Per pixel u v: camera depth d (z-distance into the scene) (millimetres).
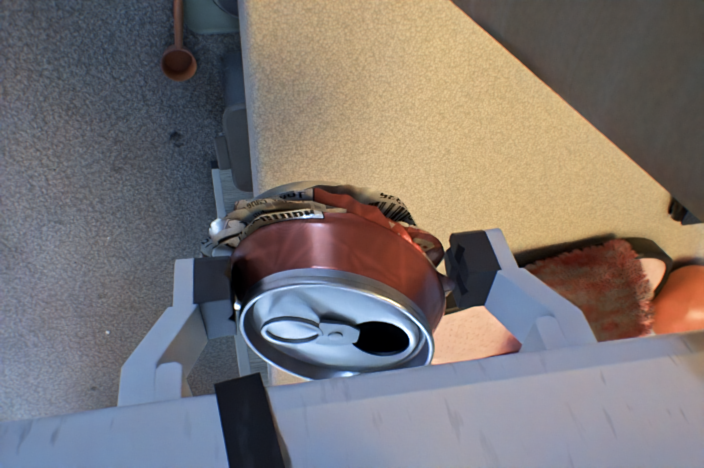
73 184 1303
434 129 334
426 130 333
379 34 289
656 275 456
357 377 130
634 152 105
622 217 428
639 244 438
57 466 113
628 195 414
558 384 130
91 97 1191
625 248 422
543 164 374
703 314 454
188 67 1201
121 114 1230
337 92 304
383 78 305
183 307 149
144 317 1610
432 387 128
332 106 308
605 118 111
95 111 1212
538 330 149
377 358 178
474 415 125
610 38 108
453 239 173
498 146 355
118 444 117
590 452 121
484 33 304
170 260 1508
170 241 1470
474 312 409
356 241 151
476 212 386
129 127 1253
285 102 299
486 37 306
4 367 1592
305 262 151
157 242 1462
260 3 265
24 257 1389
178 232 1459
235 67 1219
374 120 320
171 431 119
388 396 126
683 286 460
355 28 284
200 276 156
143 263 1492
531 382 130
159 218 1419
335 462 117
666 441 123
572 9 118
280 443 118
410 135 333
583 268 406
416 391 127
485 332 435
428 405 125
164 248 1479
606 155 384
